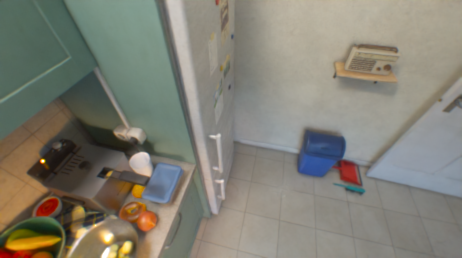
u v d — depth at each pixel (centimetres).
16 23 44.7
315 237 158.9
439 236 158.5
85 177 76.0
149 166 88.9
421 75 127.9
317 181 192.8
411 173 176.1
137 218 82.6
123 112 84.6
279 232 161.7
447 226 163.6
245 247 154.3
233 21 104.6
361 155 195.9
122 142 105.5
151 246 77.4
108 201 78.4
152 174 90.4
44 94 52.5
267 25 128.4
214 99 94.2
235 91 174.7
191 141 90.8
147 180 72.4
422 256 149.2
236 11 126.6
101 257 74.5
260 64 150.0
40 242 71.2
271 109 180.0
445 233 160.0
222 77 102.4
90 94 81.2
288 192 185.3
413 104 143.8
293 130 192.8
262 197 182.2
